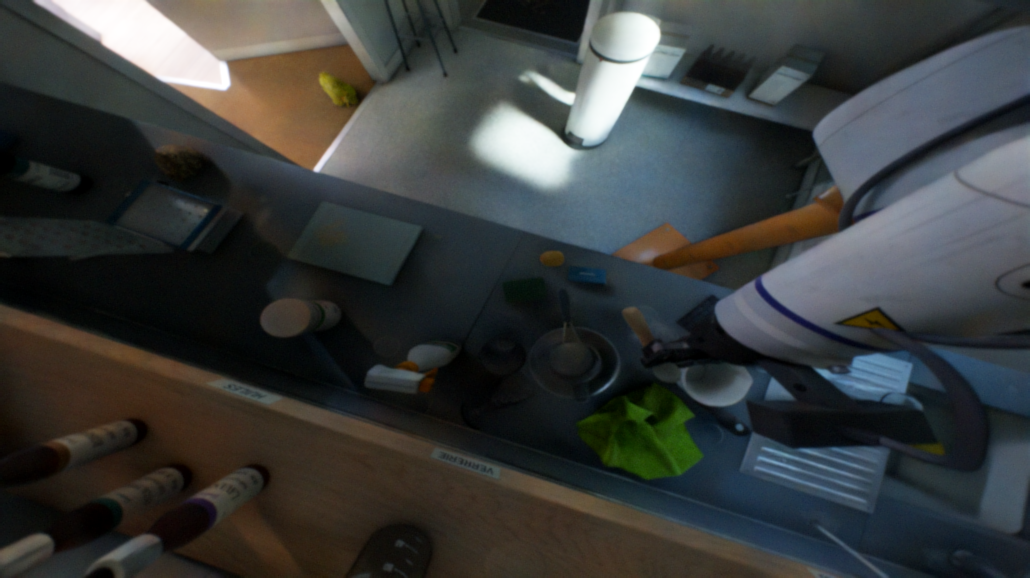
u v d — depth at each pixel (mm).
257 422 209
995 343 114
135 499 172
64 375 213
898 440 160
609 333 515
